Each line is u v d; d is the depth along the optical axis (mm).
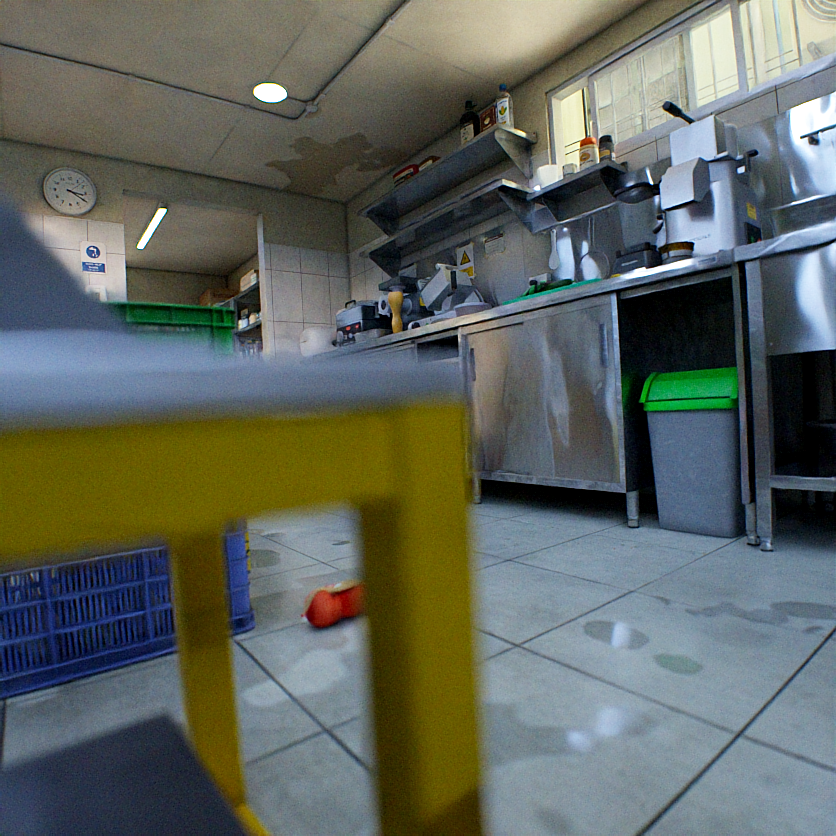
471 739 198
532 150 2855
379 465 175
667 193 1700
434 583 187
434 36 2461
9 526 110
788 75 1874
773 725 677
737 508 1601
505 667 904
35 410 113
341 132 3311
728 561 1387
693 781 591
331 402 162
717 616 1046
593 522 1952
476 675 200
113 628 1036
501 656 946
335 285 4401
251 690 866
